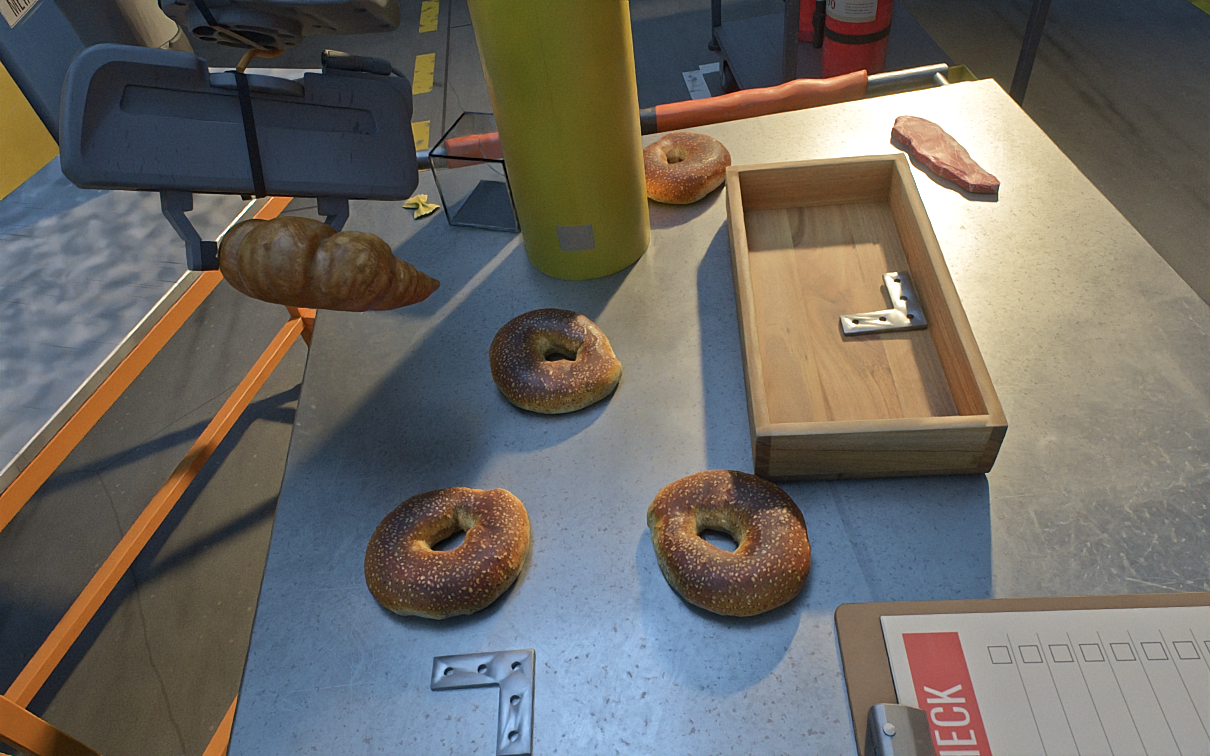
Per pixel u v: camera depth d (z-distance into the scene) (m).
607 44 0.571
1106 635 0.442
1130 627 0.443
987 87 0.845
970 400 0.526
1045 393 0.566
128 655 1.418
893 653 0.448
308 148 0.500
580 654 0.475
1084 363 0.580
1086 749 0.405
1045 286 0.637
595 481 0.559
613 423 0.592
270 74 1.251
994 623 0.453
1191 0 2.565
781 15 2.375
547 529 0.537
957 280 0.653
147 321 0.873
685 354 0.632
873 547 0.501
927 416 0.551
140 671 1.394
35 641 1.458
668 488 0.523
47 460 0.781
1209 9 2.513
